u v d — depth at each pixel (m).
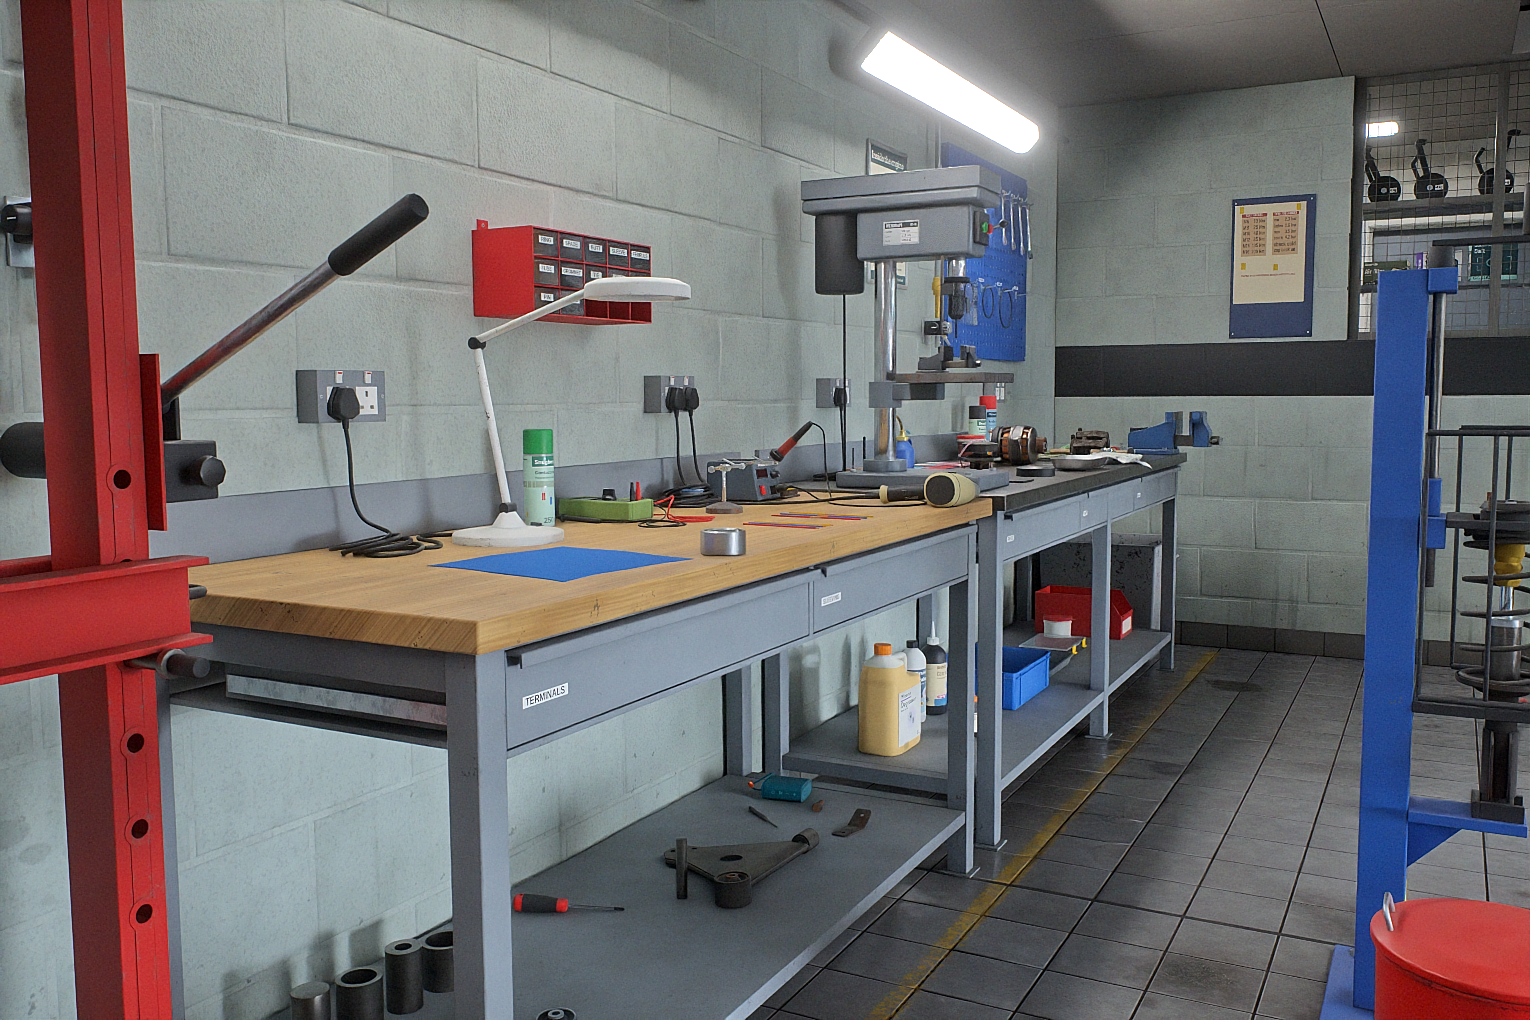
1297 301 5.424
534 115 2.554
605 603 1.632
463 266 2.388
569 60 2.647
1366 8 4.347
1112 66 5.107
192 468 1.447
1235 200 5.509
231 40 1.922
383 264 2.210
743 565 1.949
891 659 3.475
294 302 1.364
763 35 3.374
